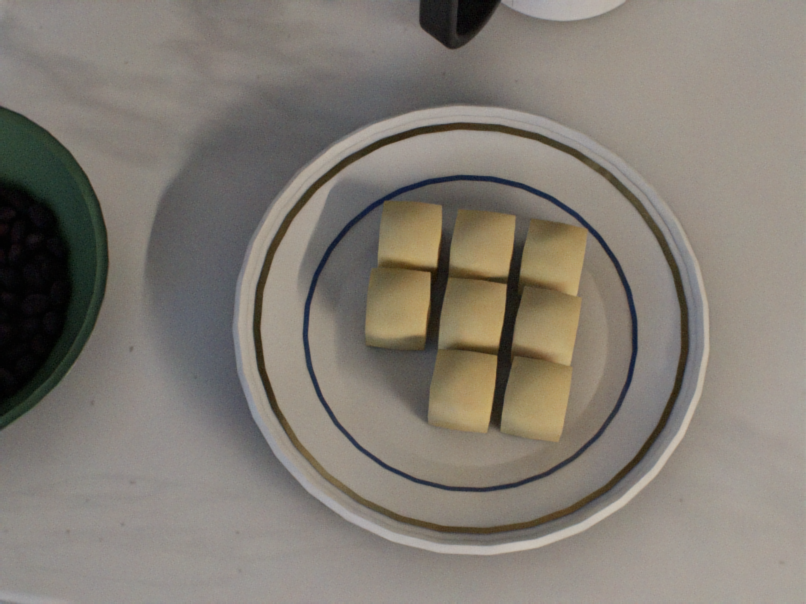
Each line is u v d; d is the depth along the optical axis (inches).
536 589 20.24
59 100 22.58
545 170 21.72
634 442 20.32
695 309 20.81
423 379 20.92
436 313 21.24
